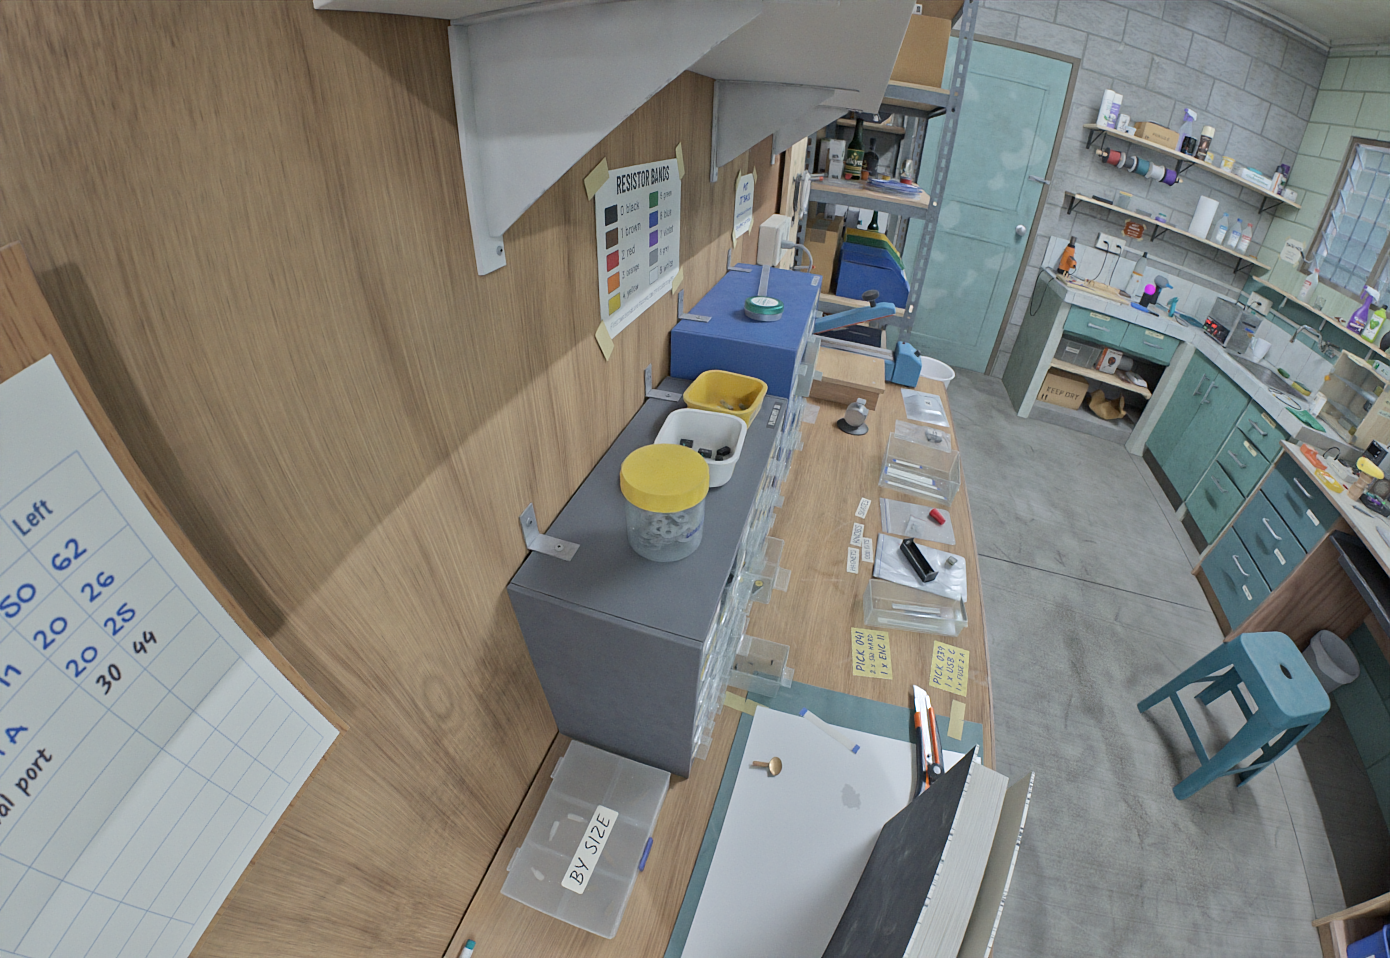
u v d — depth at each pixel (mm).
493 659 380
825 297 1558
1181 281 2247
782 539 780
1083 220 2320
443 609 306
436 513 282
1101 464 2412
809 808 477
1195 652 1467
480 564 339
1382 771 886
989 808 289
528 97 199
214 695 143
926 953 225
